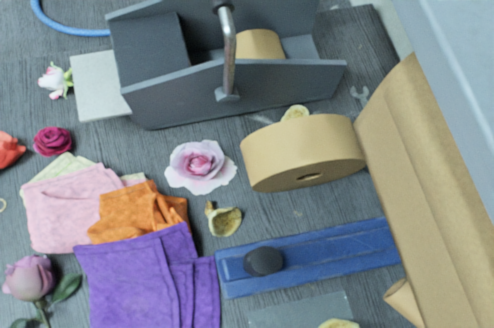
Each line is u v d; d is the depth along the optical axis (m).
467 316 0.249
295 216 0.742
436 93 0.129
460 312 0.256
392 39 0.872
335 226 0.680
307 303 0.696
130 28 0.669
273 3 0.714
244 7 0.708
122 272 0.661
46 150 0.738
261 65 0.628
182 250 0.677
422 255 0.293
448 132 0.224
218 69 0.614
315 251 0.561
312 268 0.656
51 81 0.781
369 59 0.847
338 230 0.676
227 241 0.726
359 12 0.883
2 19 0.980
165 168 0.767
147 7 0.660
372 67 0.841
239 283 0.647
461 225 0.224
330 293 0.702
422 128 0.240
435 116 0.230
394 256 0.664
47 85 0.790
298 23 0.785
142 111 0.695
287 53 0.814
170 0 0.655
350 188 0.760
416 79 0.238
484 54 0.119
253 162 0.649
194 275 0.688
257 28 0.774
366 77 0.834
